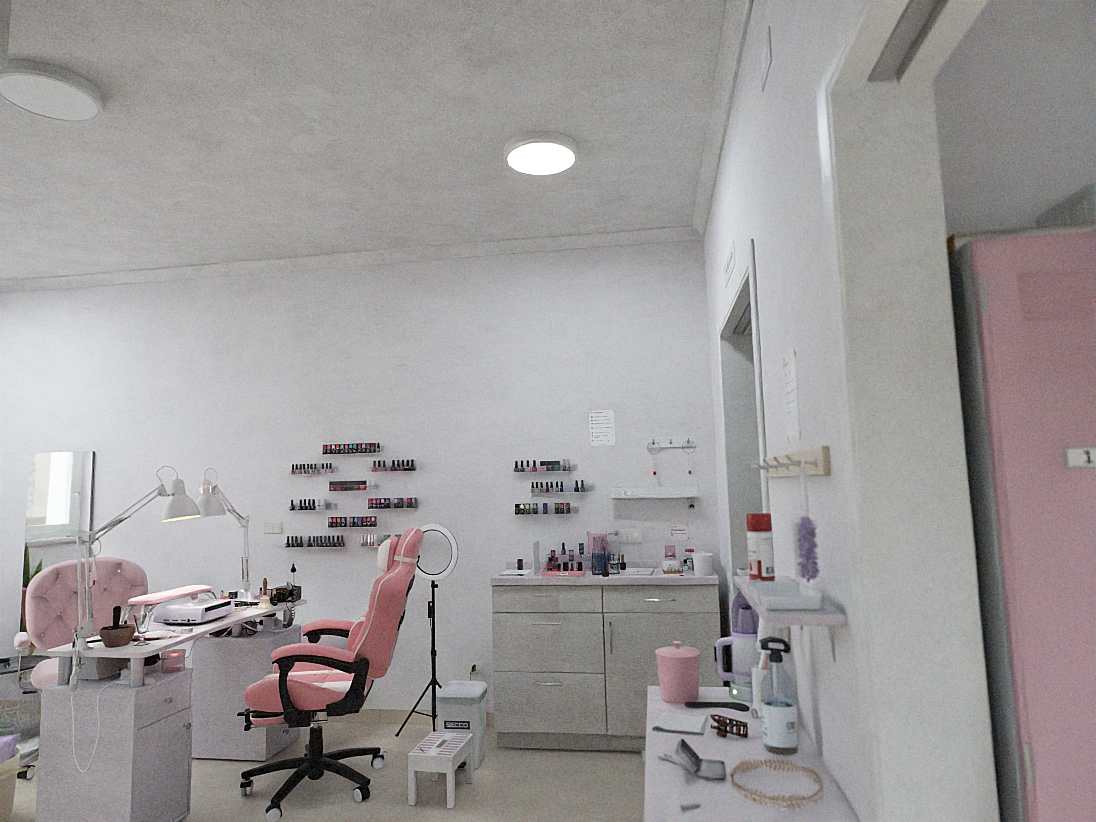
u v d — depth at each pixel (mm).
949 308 1182
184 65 2405
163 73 2447
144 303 4614
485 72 2491
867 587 1156
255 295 4494
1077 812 1057
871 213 1218
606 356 4098
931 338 1181
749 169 2264
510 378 4174
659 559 3931
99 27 2198
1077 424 1113
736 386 3328
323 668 3443
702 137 3006
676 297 4071
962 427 1159
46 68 2370
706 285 4046
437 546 4136
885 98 1235
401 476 4216
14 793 2979
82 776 2711
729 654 3606
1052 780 1066
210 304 4538
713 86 2597
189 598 4346
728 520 3282
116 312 4640
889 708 1132
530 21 2223
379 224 3902
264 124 2805
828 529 1426
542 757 3498
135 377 4567
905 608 1143
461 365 4230
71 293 4709
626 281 4127
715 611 3488
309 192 3458
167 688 2872
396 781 3257
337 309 4395
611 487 4014
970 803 1100
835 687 1424
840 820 1288
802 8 1460
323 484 4288
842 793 1403
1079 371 1120
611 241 4146
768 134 1905
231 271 4517
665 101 2713
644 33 2297
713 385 3869
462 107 2718
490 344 4216
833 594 1408
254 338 4463
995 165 1653
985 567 1171
